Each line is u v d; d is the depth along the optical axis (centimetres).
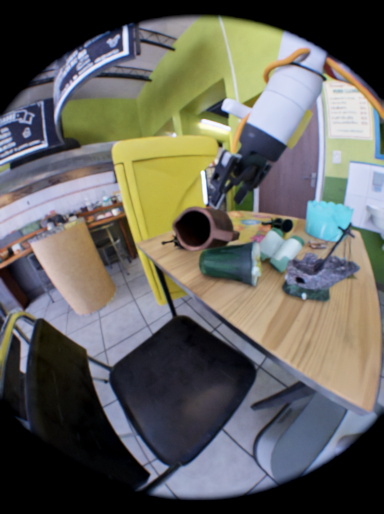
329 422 18.0
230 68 91.7
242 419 42.6
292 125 11.5
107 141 279.7
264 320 19.3
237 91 108.7
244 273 22.8
